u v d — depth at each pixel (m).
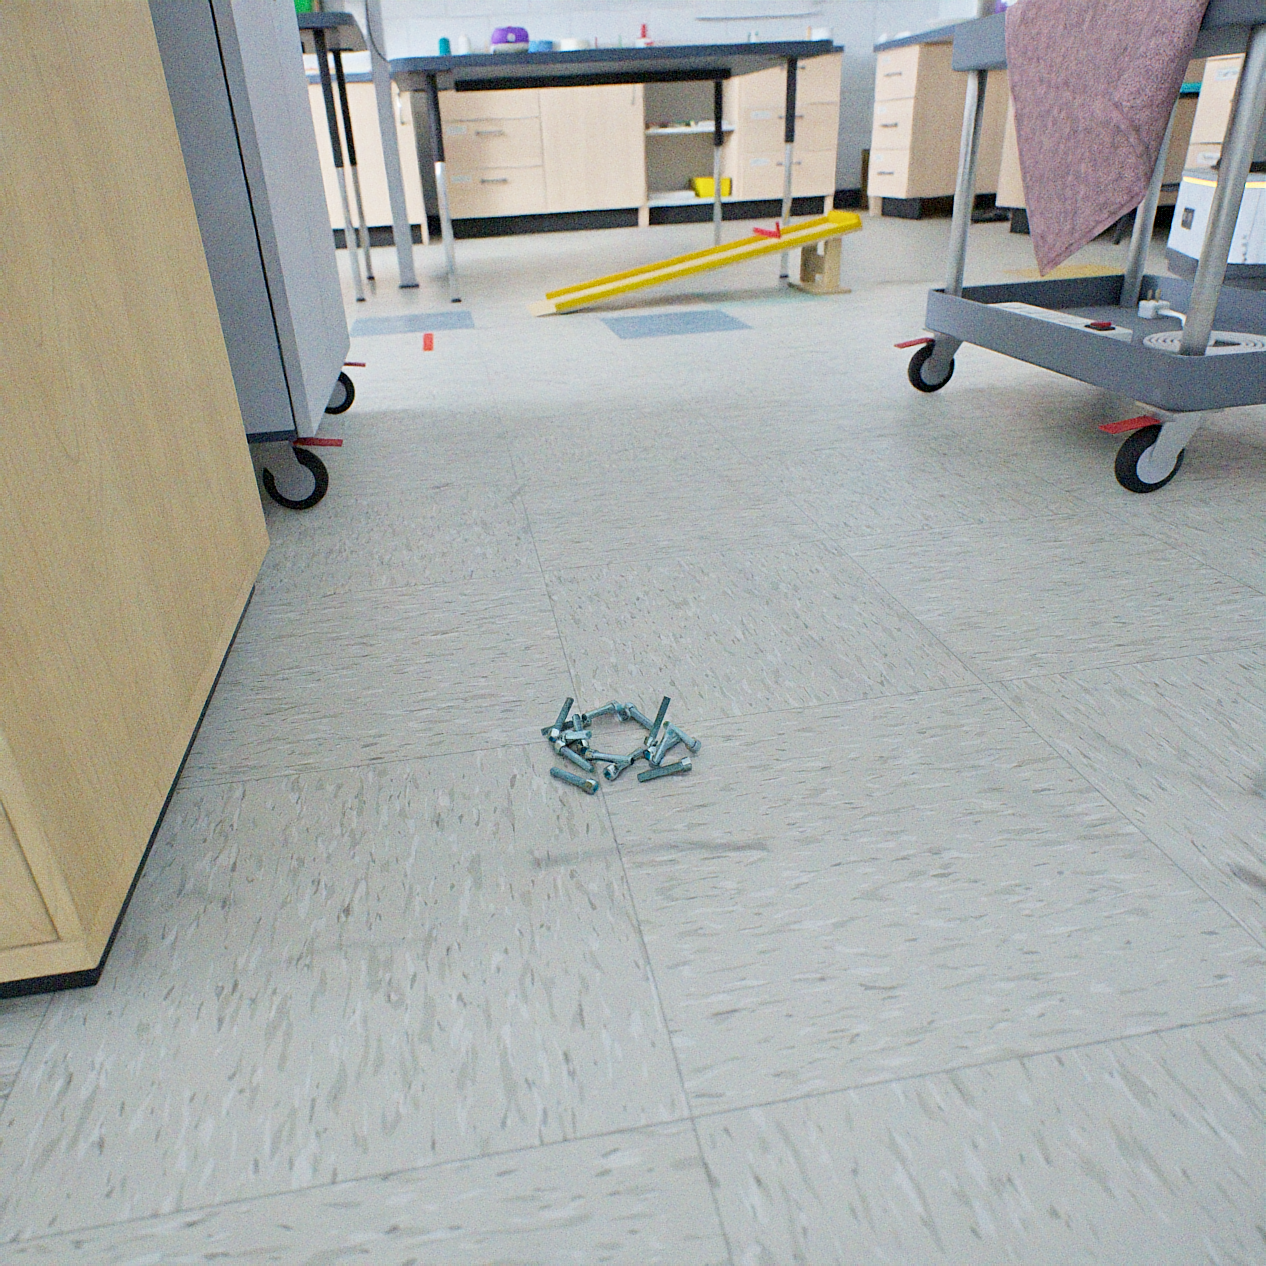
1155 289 1.473
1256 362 0.972
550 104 4.489
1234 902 0.501
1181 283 1.420
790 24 4.852
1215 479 1.084
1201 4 0.872
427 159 4.857
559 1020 0.455
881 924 0.500
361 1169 0.392
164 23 0.878
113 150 0.607
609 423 1.437
